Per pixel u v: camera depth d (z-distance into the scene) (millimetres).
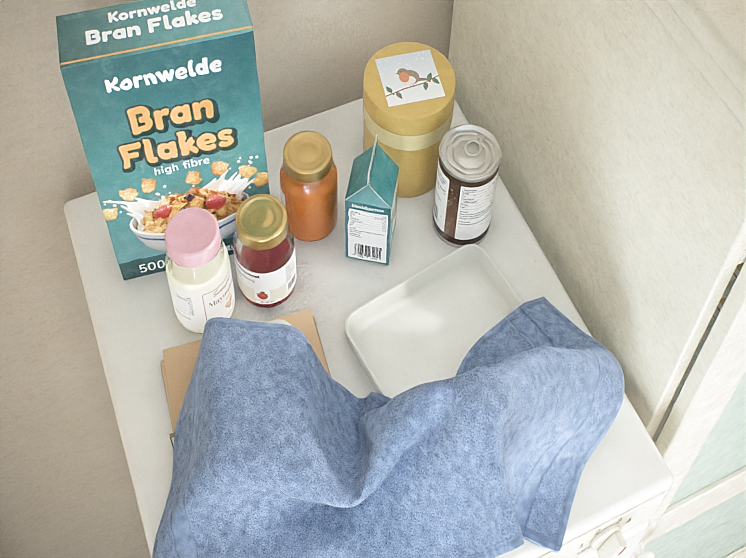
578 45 958
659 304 944
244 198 1046
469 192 1049
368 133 1124
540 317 1034
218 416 886
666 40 817
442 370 1028
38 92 1066
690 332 905
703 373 939
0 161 1108
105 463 1651
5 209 1160
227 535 890
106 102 895
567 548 952
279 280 1035
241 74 918
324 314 1068
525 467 931
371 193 1029
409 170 1125
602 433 953
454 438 833
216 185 1018
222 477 865
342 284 1090
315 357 962
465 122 1234
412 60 1110
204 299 999
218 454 868
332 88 1267
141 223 1025
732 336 890
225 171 1007
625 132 918
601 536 960
